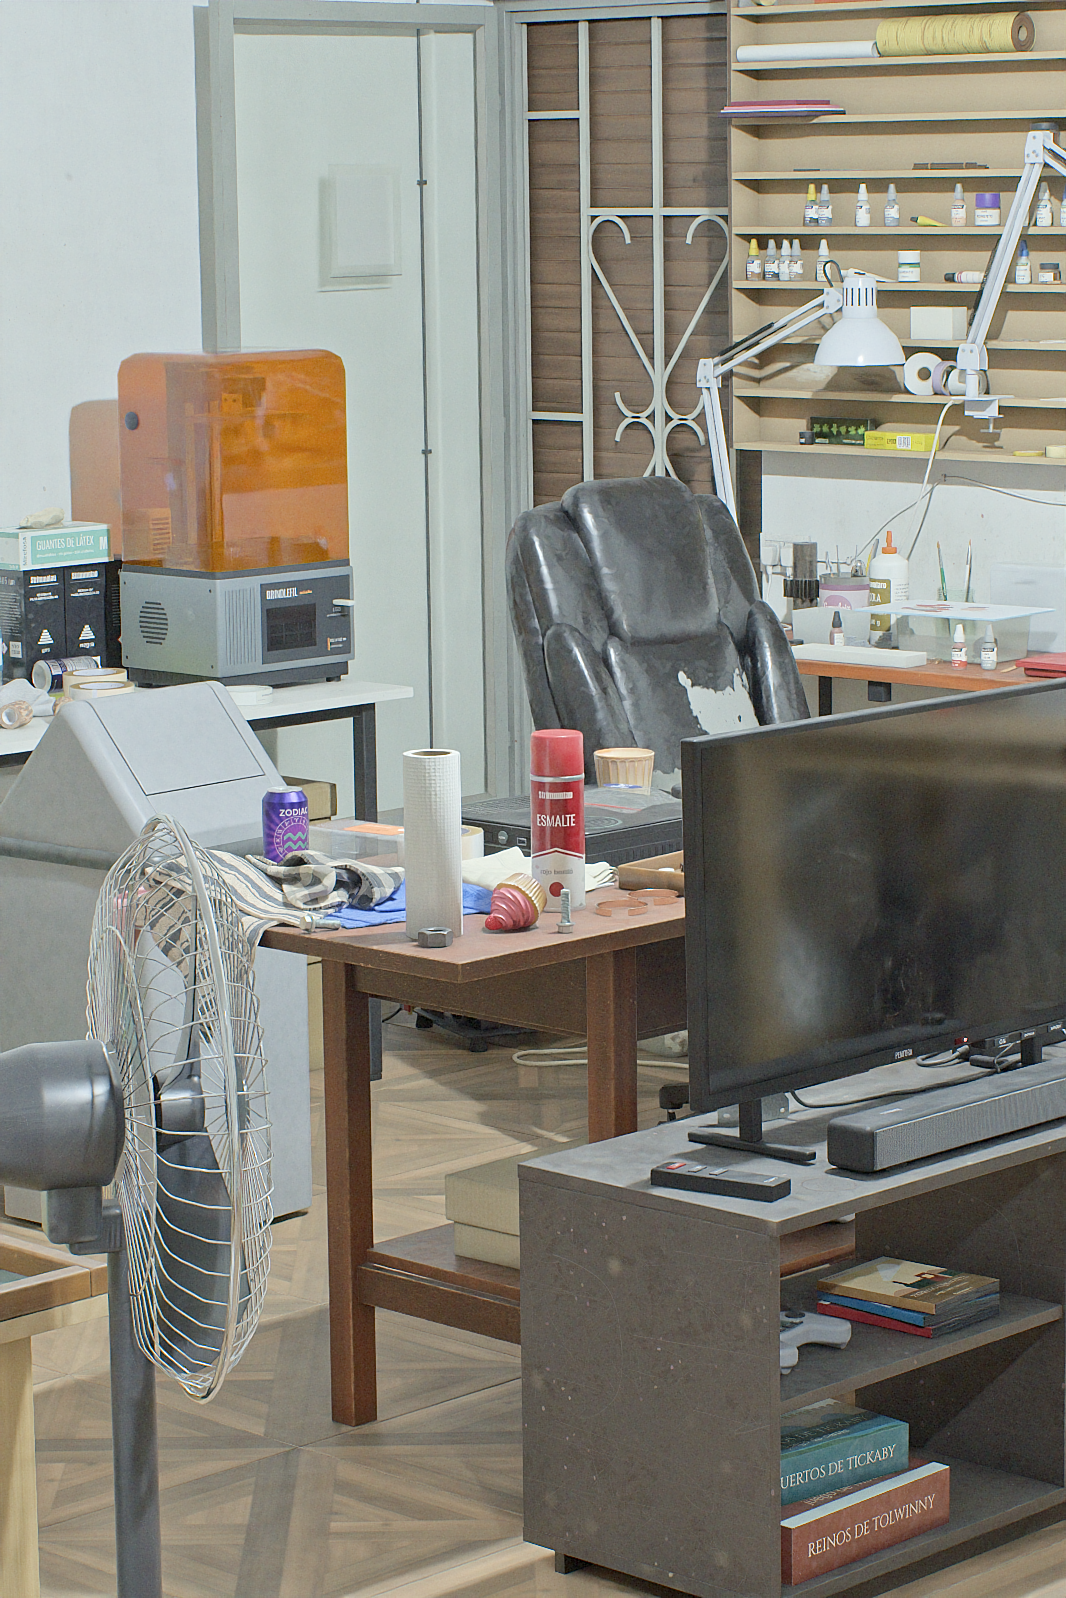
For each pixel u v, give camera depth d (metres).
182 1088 2.838
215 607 7.168
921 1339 4.717
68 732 6.170
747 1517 4.511
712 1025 4.654
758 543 7.905
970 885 4.981
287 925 4.905
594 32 8.045
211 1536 4.924
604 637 6.646
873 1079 5.109
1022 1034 5.075
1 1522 3.234
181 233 7.670
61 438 7.511
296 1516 4.994
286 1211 6.391
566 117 8.098
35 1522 3.259
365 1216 5.320
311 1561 4.831
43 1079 2.790
